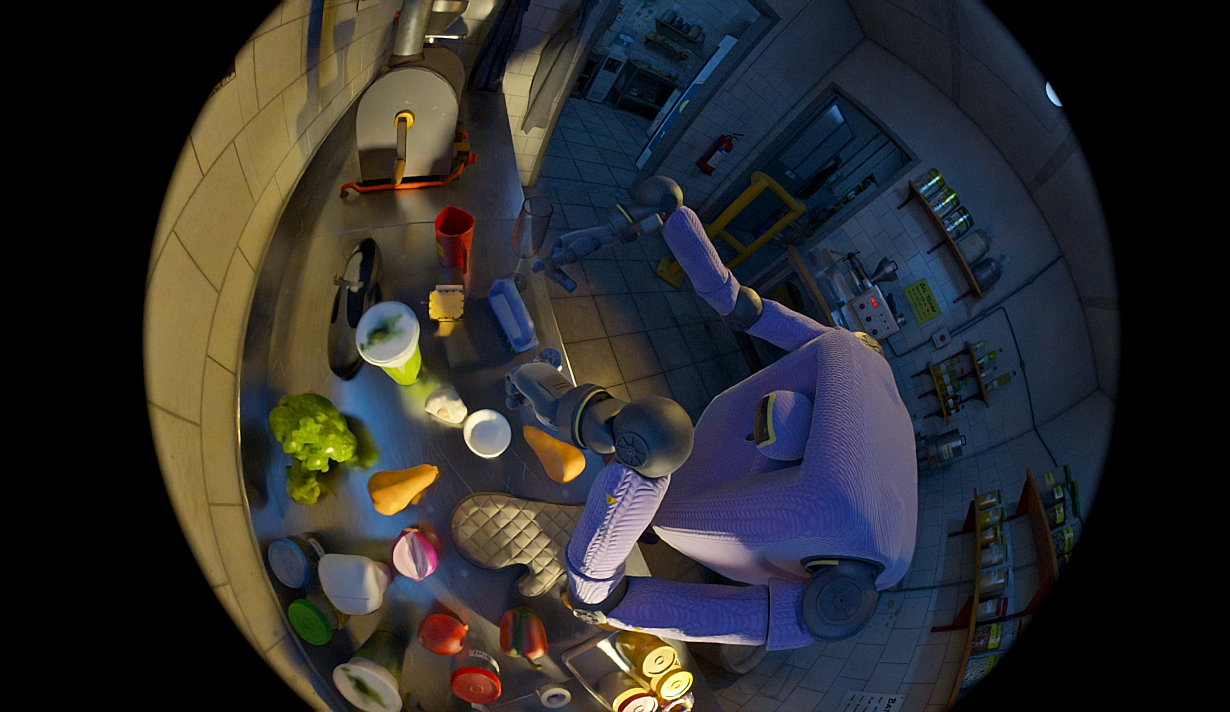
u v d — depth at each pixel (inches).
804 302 88.50
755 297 20.79
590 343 64.93
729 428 20.72
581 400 9.83
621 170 108.79
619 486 8.49
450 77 14.64
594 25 37.11
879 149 98.15
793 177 105.68
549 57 39.93
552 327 22.82
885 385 14.36
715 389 77.87
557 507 16.06
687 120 72.36
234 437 4.45
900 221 55.53
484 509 13.72
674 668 11.06
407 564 9.23
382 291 16.43
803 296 88.45
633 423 8.31
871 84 45.45
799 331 20.11
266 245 8.51
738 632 7.77
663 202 14.74
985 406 37.87
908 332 59.57
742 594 9.38
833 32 38.59
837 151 92.84
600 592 9.78
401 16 7.01
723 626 8.14
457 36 14.09
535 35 35.47
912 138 43.14
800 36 42.45
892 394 14.33
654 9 92.99
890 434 11.86
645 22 101.53
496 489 15.49
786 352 81.38
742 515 12.14
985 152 24.65
